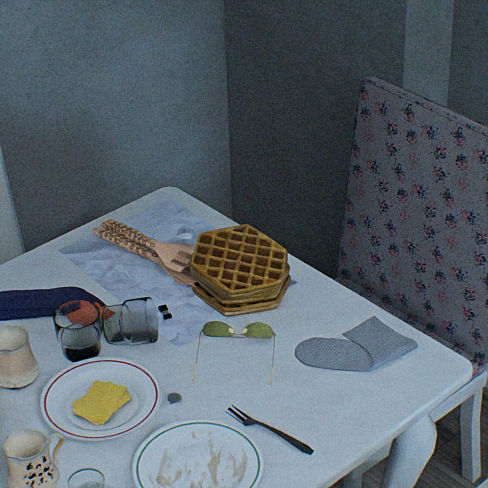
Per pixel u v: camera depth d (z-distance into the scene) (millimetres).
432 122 2200
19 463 1558
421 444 1897
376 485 2605
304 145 2803
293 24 2635
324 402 1774
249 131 2965
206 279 1942
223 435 1691
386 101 2291
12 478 1587
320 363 1850
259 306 1974
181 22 2740
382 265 2447
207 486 1617
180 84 2832
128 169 2831
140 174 2870
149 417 1725
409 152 2276
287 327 1944
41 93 2526
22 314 1989
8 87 2451
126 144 2789
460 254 2243
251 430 1724
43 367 1868
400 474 1952
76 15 2499
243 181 3088
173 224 2240
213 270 1957
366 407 1760
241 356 1880
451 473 2628
